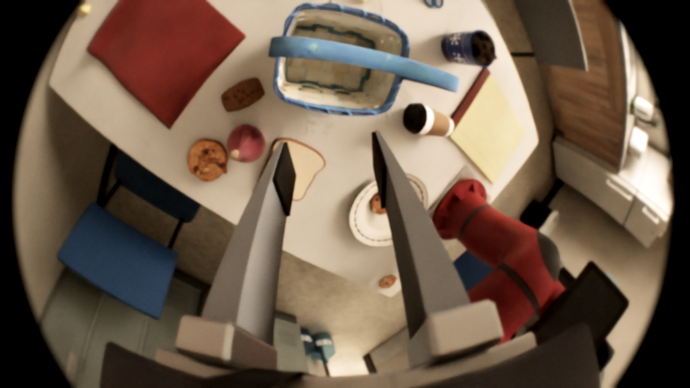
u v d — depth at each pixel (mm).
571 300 279
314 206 518
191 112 346
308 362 2017
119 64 233
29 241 221
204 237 1287
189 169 387
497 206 1931
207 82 329
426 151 523
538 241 344
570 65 466
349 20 271
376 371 2564
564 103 1268
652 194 607
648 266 711
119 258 443
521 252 348
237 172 431
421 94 448
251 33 308
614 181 1030
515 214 2129
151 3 199
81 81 205
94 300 632
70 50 147
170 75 292
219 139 388
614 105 709
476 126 516
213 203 447
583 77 861
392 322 2461
